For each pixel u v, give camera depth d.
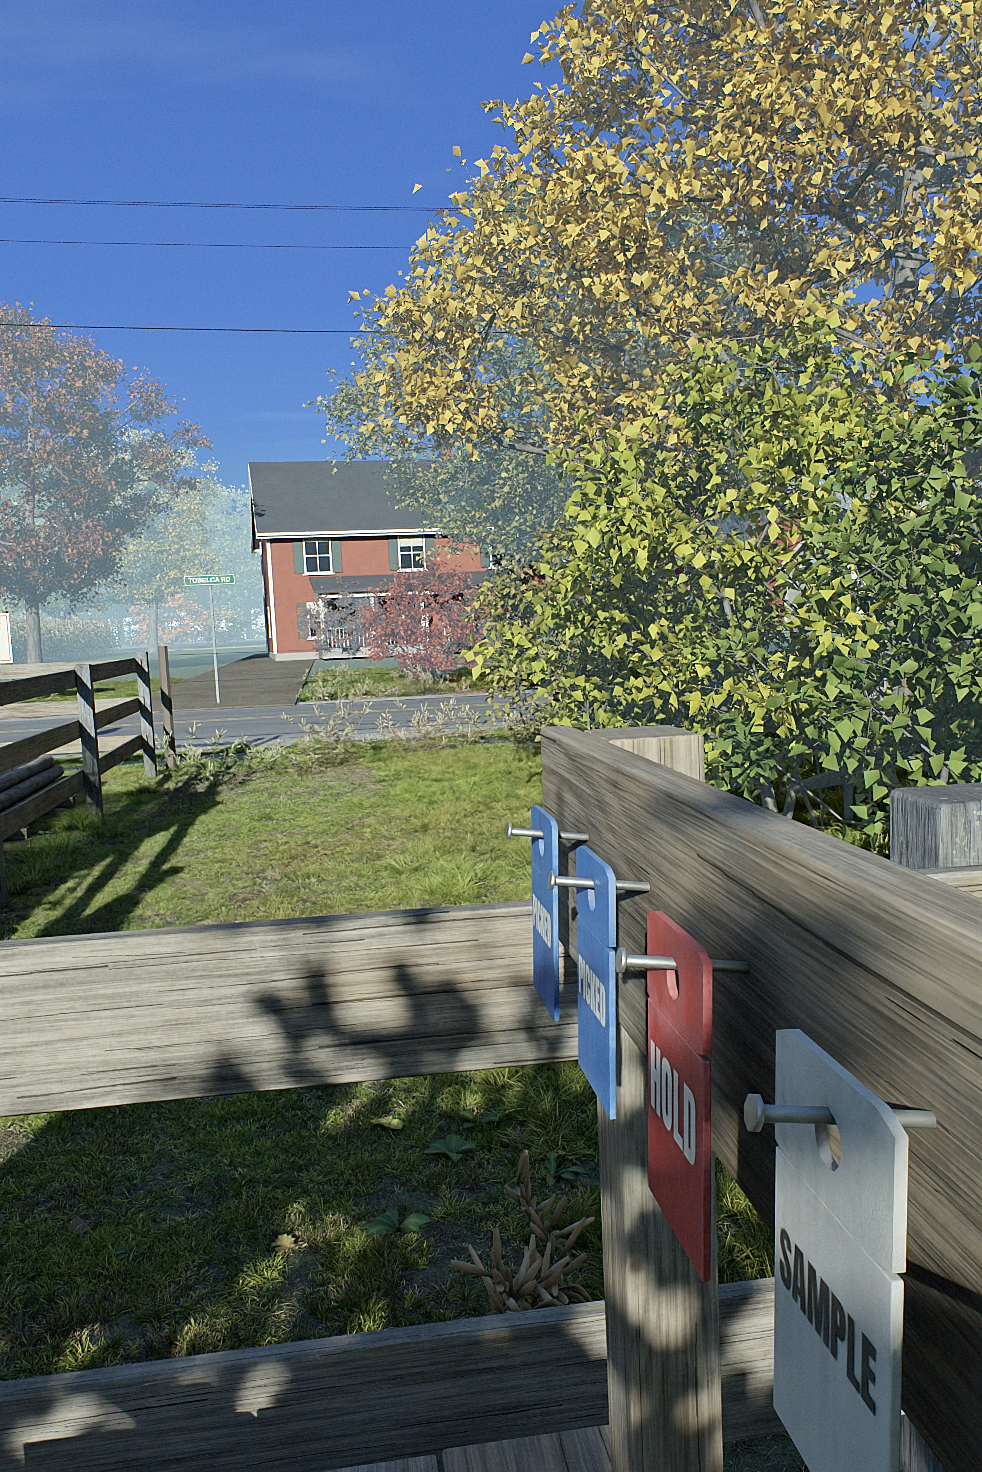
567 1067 3.563
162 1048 0.923
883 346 10.919
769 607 7.746
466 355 12.255
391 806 8.895
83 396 36.852
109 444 39.201
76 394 36.638
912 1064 0.285
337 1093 3.518
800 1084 0.289
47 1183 3.019
